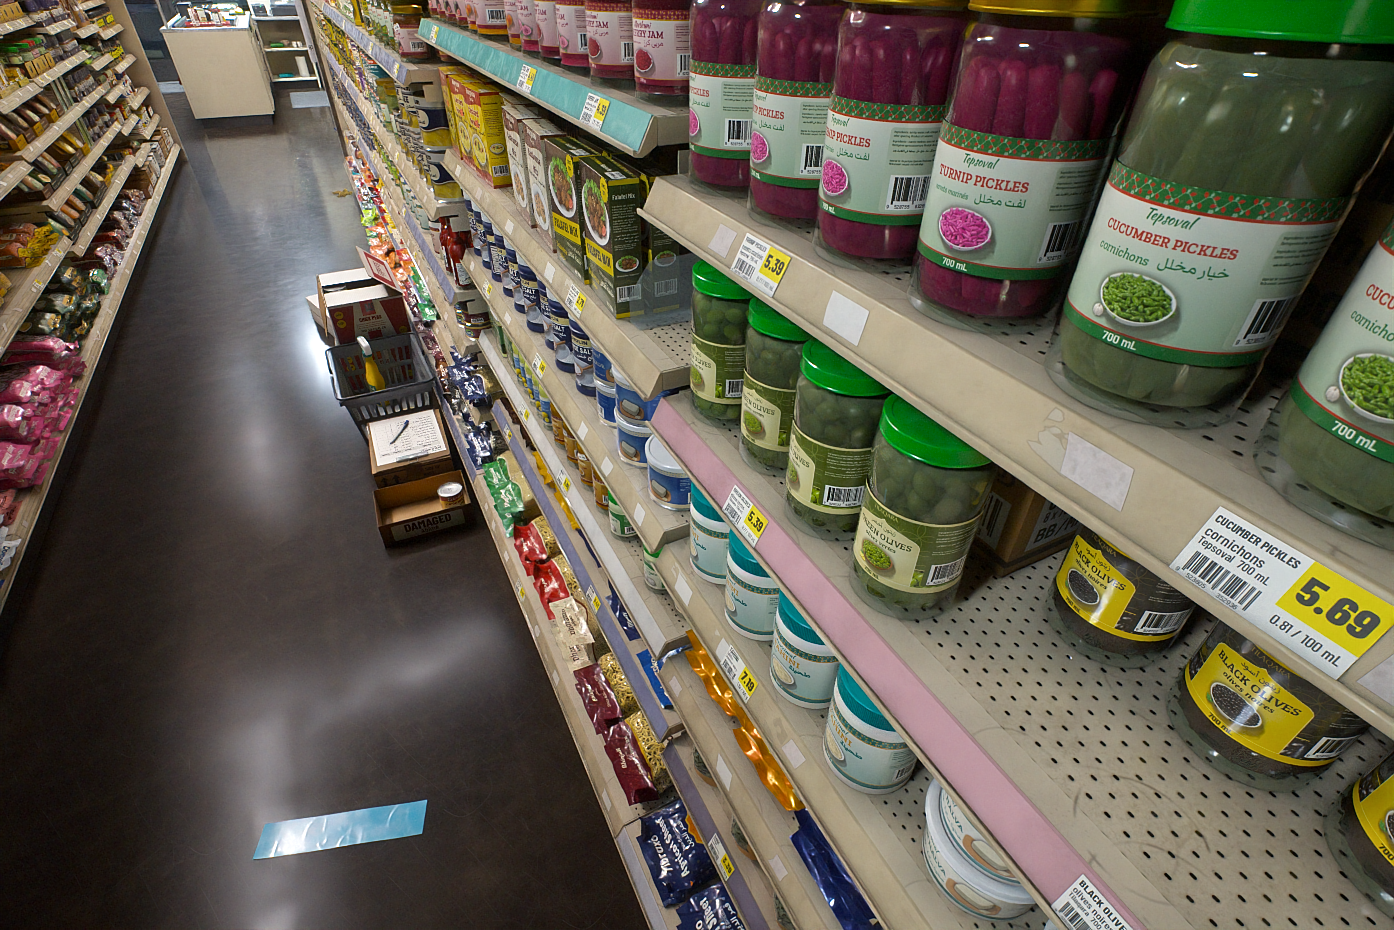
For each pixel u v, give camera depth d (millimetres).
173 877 1348
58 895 1320
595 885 1348
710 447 703
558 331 1205
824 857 761
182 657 1767
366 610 1902
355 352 2708
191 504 2253
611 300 876
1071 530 574
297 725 1617
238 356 3075
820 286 450
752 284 505
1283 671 375
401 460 2231
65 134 3563
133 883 1339
